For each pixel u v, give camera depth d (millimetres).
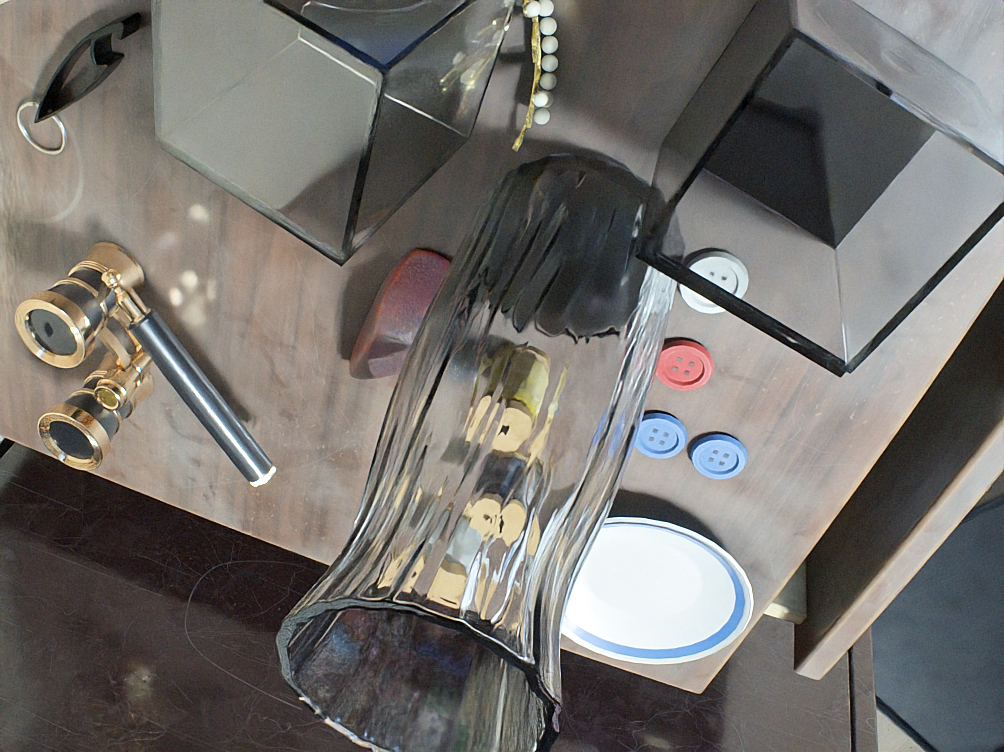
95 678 483
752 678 589
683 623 466
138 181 390
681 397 390
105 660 493
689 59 305
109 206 402
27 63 366
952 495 409
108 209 403
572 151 335
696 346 369
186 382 402
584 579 467
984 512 1158
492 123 336
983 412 398
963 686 1380
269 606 546
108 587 527
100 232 413
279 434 464
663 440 403
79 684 478
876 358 356
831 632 483
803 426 384
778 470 401
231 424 416
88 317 384
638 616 475
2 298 455
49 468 579
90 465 431
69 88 369
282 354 430
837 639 485
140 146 379
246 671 511
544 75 312
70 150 388
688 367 377
